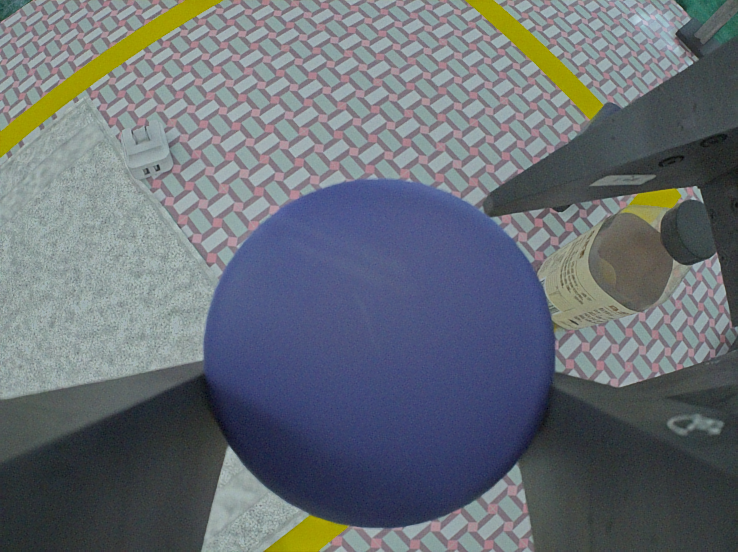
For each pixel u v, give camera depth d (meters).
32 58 0.474
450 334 0.076
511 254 0.076
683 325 0.459
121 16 0.493
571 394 0.067
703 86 0.099
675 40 0.553
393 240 0.077
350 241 0.077
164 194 0.448
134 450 0.053
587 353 0.444
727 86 0.095
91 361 0.404
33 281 0.415
